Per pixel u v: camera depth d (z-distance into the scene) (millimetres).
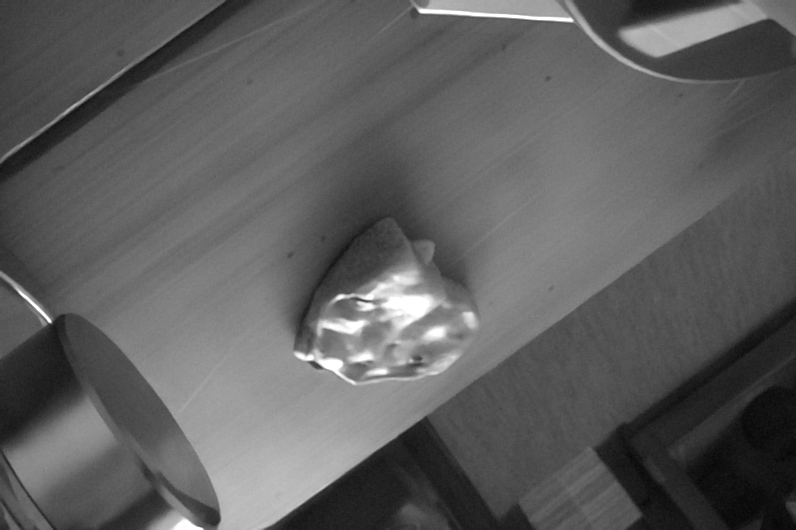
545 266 439
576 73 379
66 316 268
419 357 422
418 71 347
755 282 2206
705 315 2194
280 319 389
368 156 360
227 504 443
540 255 434
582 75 381
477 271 422
